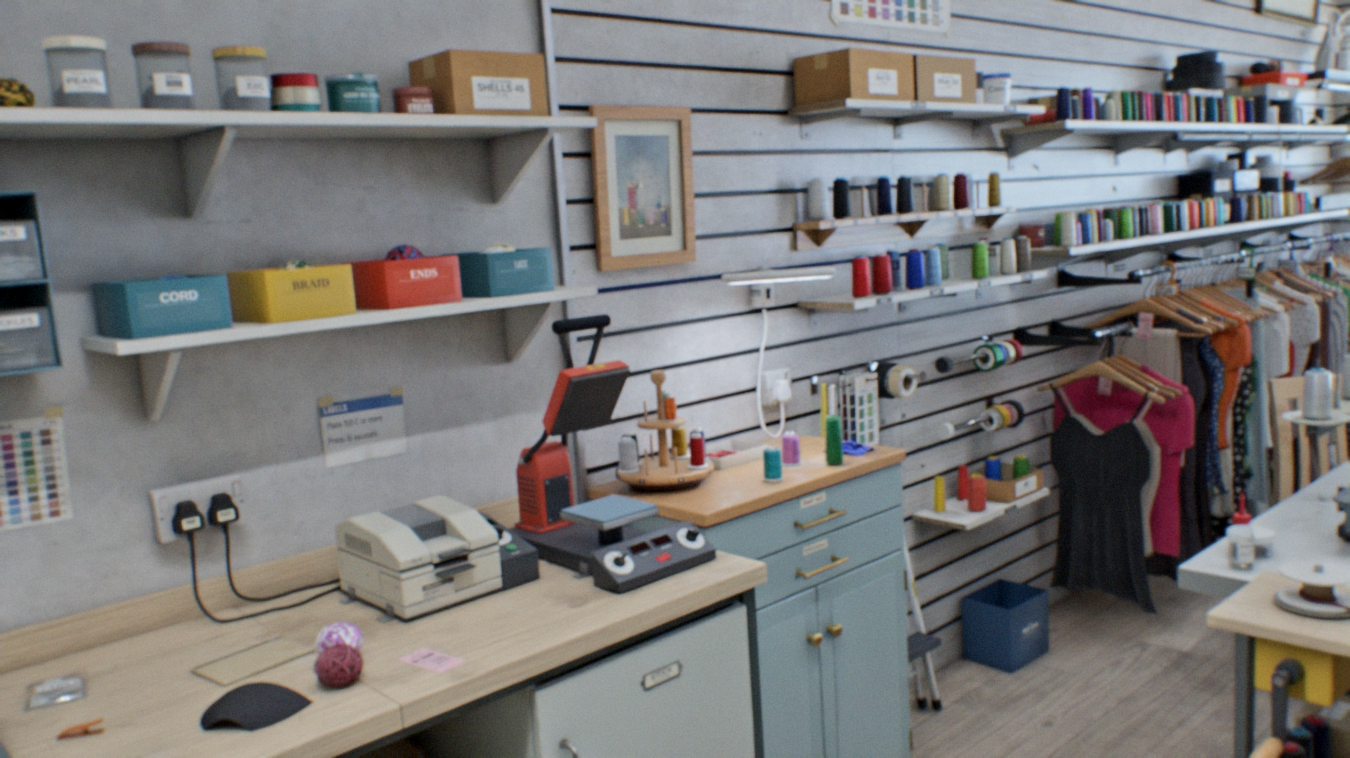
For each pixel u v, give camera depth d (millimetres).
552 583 1923
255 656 1659
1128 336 3609
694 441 2358
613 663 1746
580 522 1977
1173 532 3541
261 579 1938
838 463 2488
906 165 3166
